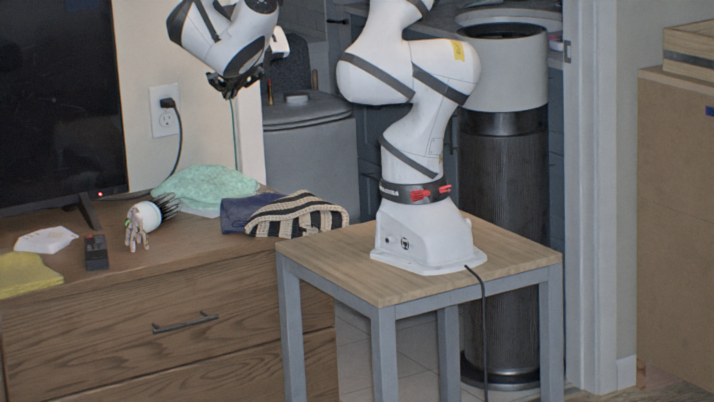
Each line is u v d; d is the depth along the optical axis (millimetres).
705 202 3959
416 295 2773
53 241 3097
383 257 2914
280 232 3128
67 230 3156
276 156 5603
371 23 2858
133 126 3439
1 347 2907
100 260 2975
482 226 3086
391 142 2883
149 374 3075
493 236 3026
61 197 3227
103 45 3196
